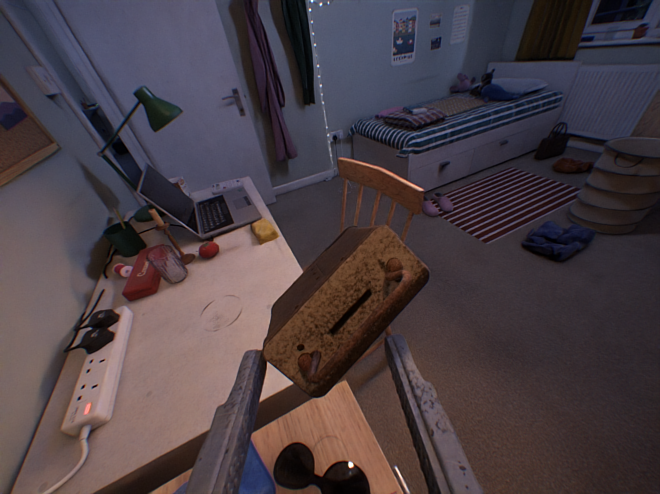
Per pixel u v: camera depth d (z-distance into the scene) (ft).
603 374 3.414
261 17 6.237
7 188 2.011
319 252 6.196
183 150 6.625
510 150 8.374
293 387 1.543
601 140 8.258
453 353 3.887
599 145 8.313
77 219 2.681
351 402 1.397
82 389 1.534
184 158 6.735
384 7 7.289
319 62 7.323
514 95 7.484
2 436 1.375
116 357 1.726
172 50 5.510
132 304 2.217
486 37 9.251
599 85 7.632
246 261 2.480
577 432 2.988
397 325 4.381
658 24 6.762
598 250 5.112
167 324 1.992
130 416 1.489
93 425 1.440
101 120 16.752
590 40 7.720
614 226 5.291
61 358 1.885
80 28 4.837
